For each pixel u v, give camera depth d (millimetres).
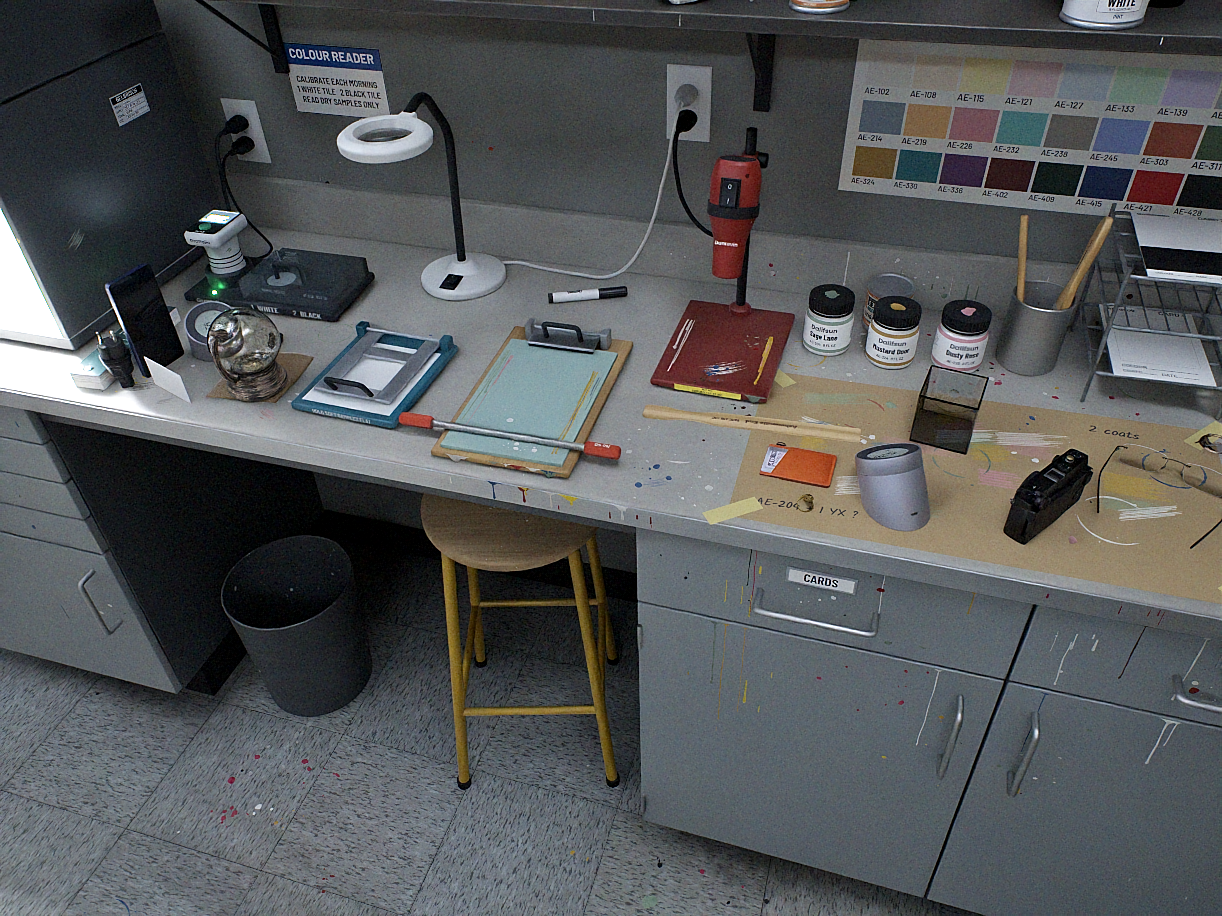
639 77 1476
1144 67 1266
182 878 1780
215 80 1712
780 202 1533
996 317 1526
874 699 1324
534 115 1568
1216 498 1187
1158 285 1418
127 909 1739
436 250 1767
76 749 2004
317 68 1633
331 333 1553
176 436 1405
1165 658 1121
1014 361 1397
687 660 1396
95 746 2008
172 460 1840
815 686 1345
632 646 2164
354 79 1624
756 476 1245
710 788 1592
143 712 2069
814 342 1447
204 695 2098
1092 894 1453
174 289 1682
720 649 1357
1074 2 1051
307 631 1860
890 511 1156
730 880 1742
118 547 1742
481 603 1980
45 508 1669
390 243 1794
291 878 1773
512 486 1255
